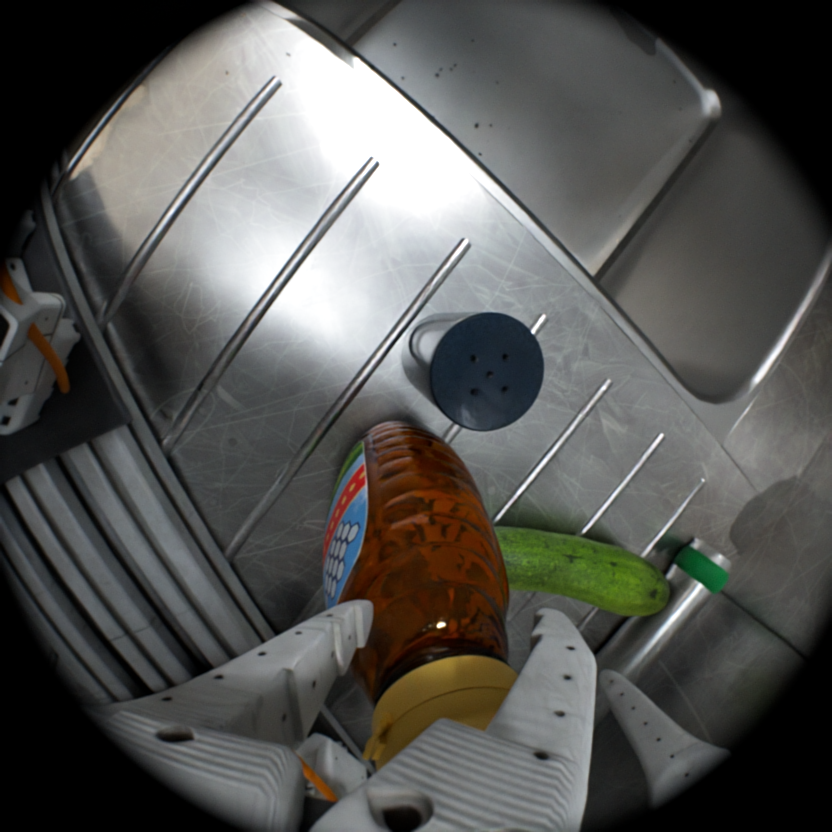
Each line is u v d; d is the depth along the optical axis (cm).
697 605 28.1
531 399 16.2
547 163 54.7
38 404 15.3
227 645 21.9
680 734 11.6
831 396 31.2
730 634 29.9
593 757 32.1
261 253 19.9
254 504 23.0
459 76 49.4
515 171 54.2
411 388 23.2
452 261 21.7
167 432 21.0
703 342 35.4
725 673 28.3
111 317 19.0
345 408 22.7
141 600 20.4
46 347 11.6
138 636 20.1
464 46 48.3
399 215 20.8
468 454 25.0
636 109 54.9
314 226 20.0
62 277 15.0
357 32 44.3
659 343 40.6
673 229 51.3
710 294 38.1
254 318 20.3
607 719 33.6
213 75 17.1
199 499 22.3
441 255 21.7
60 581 20.2
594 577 24.3
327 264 20.7
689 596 28.2
